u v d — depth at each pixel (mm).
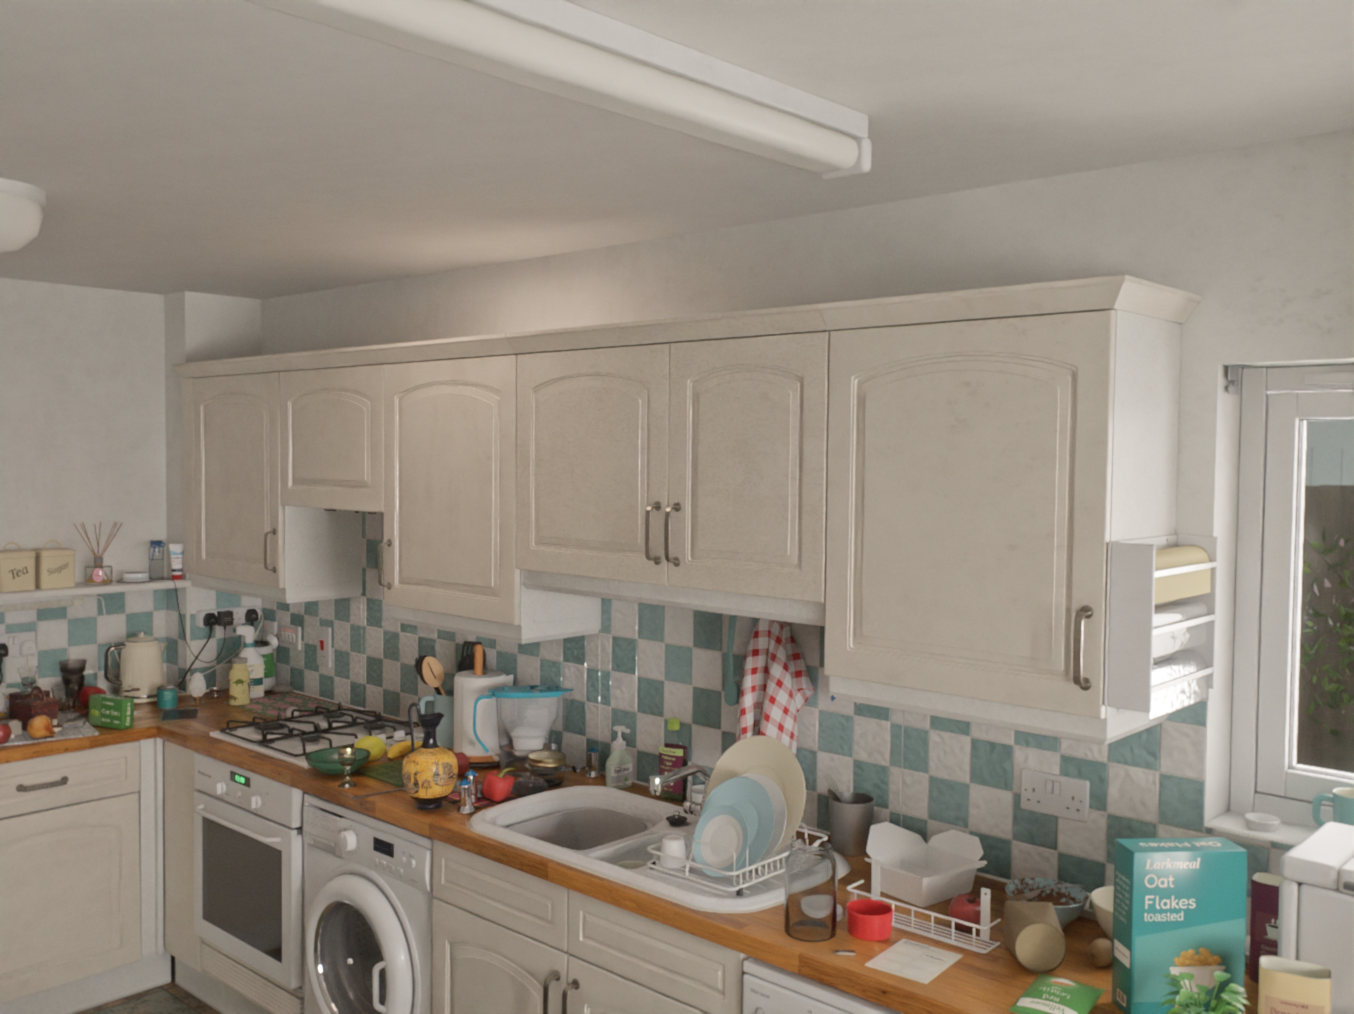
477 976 2909
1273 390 2352
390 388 3576
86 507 4415
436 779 3049
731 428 2693
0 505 4205
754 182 2586
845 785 2891
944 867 2608
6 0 1589
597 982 2624
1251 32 1659
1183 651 2302
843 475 2493
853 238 2843
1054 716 2221
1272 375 2349
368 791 3253
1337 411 2279
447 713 3672
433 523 3451
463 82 1910
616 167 2463
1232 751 2418
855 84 1899
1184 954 1977
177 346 4531
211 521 4346
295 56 1795
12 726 3848
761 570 2646
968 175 2505
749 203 2802
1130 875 1975
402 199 2799
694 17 1616
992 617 2274
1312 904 1901
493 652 3779
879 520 2437
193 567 4448
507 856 2790
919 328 2364
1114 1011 2009
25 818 3738
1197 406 2324
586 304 3464
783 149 1919
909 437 2385
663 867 2661
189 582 4501
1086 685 2139
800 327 2546
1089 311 2153
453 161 2428
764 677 2970
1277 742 2365
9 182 2649
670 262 3239
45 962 3801
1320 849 1963
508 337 3152
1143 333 2207
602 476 2977
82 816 3862
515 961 2815
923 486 2367
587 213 2938
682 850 2605
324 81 1914
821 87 1916
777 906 2454
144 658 4352
